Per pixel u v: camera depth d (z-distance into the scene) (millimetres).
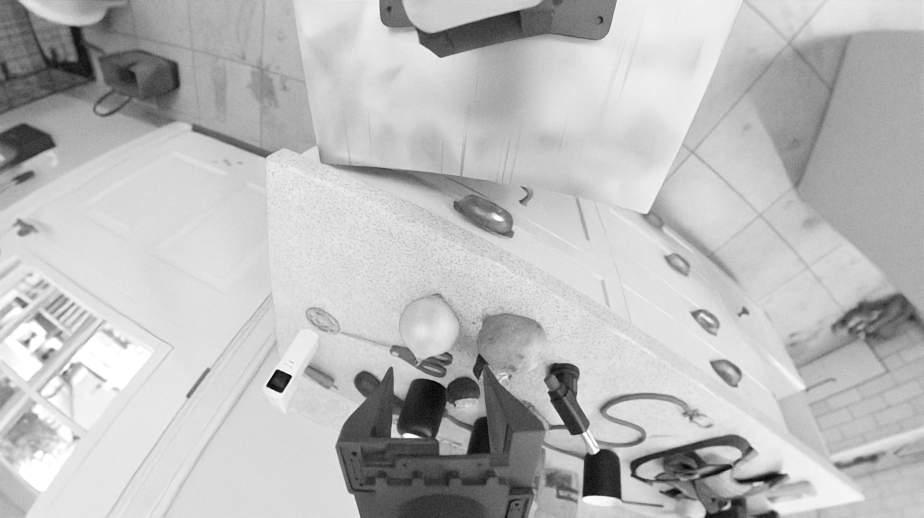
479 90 248
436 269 361
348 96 287
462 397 485
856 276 703
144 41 963
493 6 97
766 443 380
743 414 353
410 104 277
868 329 745
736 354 515
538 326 335
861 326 761
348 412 756
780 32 429
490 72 233
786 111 541
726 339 535
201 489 561
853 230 464
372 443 161
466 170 313
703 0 134
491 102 253
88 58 1063
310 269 436
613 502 514
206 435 610
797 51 435
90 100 1185
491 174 307
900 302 637
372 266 392
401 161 328
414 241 341
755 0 412
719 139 686
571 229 533
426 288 390
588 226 556
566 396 373
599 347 364
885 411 655
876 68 306
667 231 841
